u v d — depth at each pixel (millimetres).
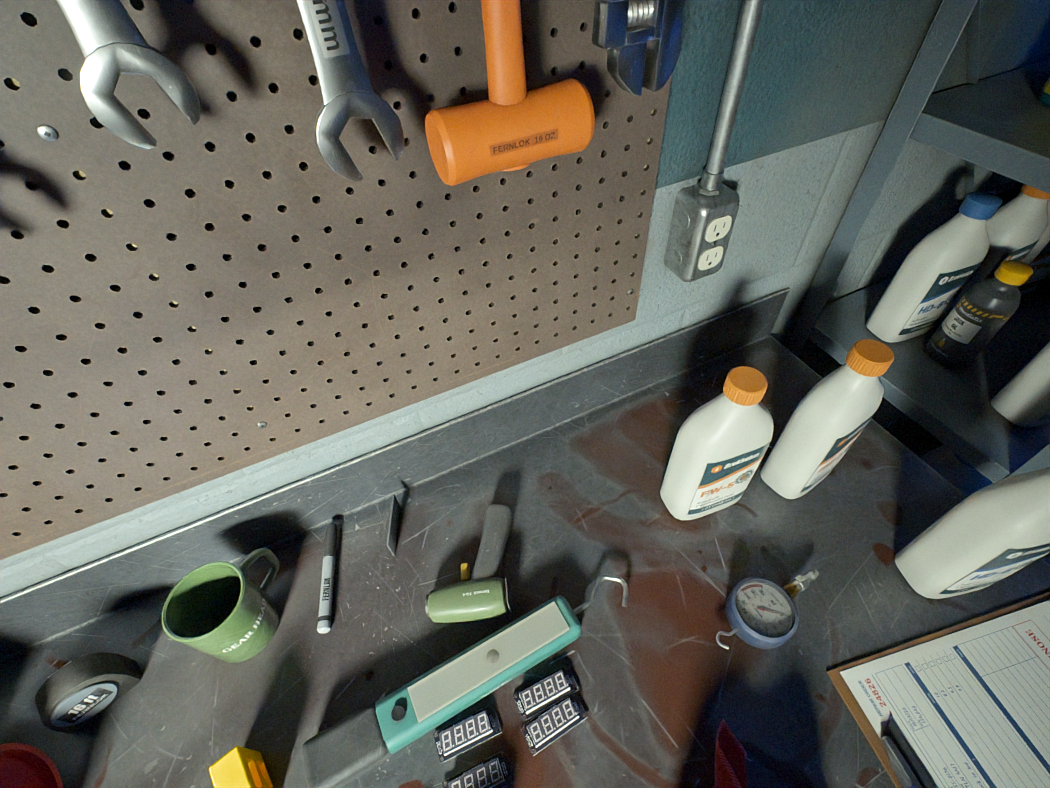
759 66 503
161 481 493
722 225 566
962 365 775
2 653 580
